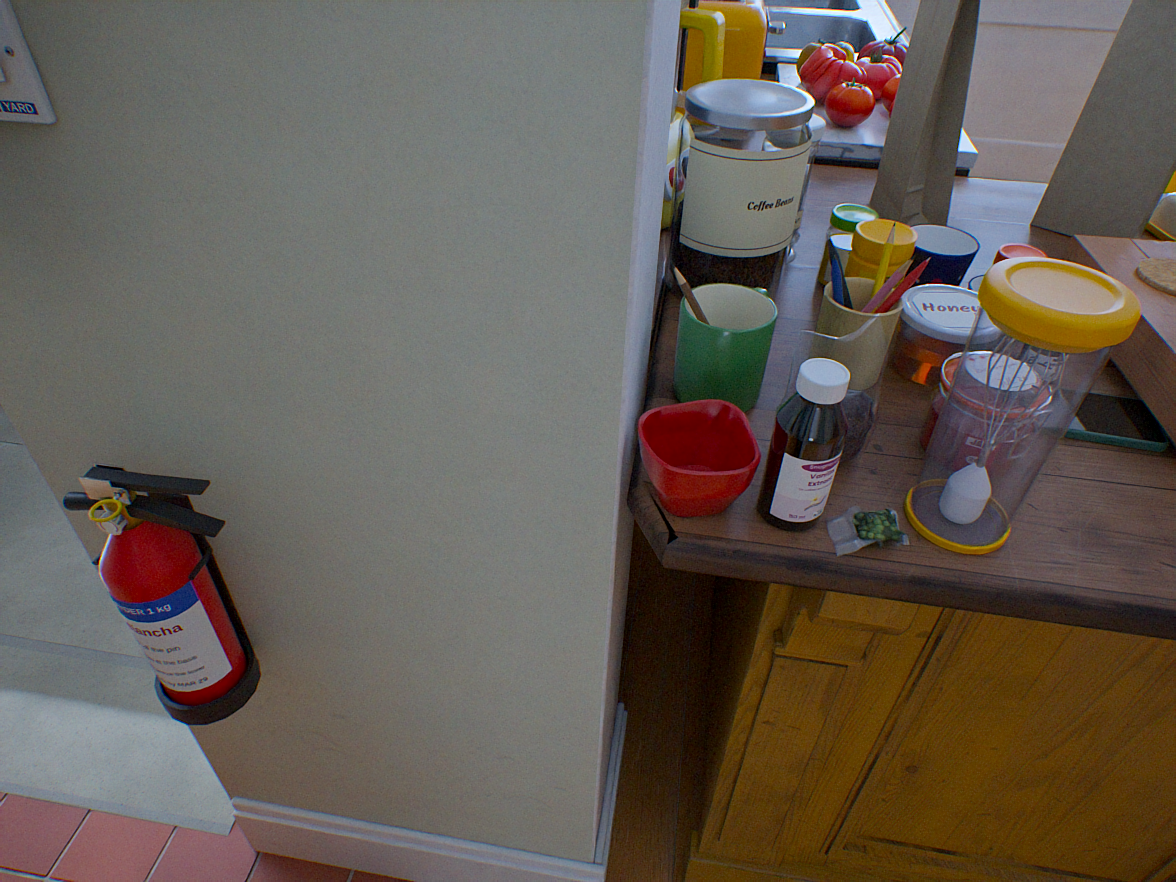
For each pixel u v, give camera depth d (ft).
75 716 4.553
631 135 1.453
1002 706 2.763
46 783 4.246
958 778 3.098
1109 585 1.863
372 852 3.763
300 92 1.506
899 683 2.709
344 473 2.172
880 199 3.477
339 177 1.605
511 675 2.680
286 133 1.564
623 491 2.205
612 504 2.075
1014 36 9.932
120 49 1.511
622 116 1.434
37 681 4.724
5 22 1.487
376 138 1.539
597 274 1.649
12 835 4.047
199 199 1.693
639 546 5.713
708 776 4.085
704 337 2.166
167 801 4.187
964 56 2.884
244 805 3.715
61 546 5.580
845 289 2.400
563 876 3.577
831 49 4.276
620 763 4.006
